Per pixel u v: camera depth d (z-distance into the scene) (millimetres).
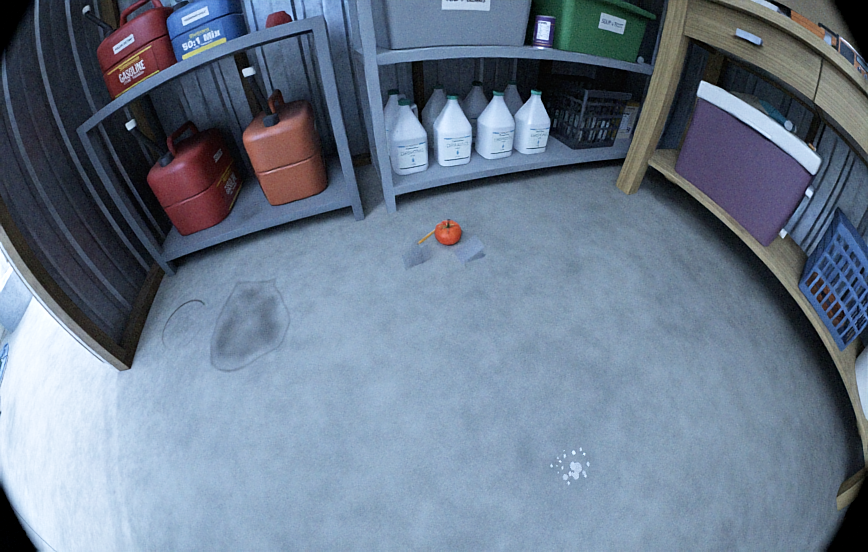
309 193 913
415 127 898
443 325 676
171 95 781
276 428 506
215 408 523
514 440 487
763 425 377
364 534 380
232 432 490
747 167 570
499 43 741
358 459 472
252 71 553
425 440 497
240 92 914
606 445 457
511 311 696
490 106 969
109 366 557
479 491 429
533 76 1274
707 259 790
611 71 1356
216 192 820
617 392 529
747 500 277
